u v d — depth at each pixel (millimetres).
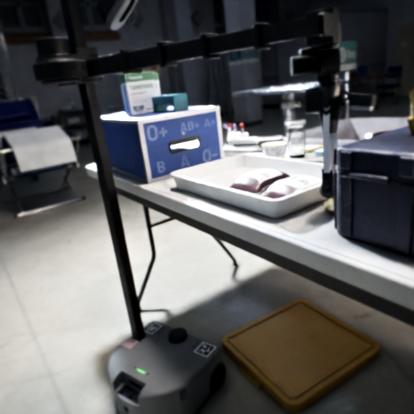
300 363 1360
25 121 4339
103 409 1310
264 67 11658
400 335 1486
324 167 769
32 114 4419
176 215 1166
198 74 10492
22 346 1704
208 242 2558
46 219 3482
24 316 1942
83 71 973
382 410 1178
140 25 9280
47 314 1934
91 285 2174
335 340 1452
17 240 3037
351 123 2261
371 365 1357
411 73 9823
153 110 1466
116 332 1721
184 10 9231
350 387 1276
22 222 3481
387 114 7406
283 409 1224
